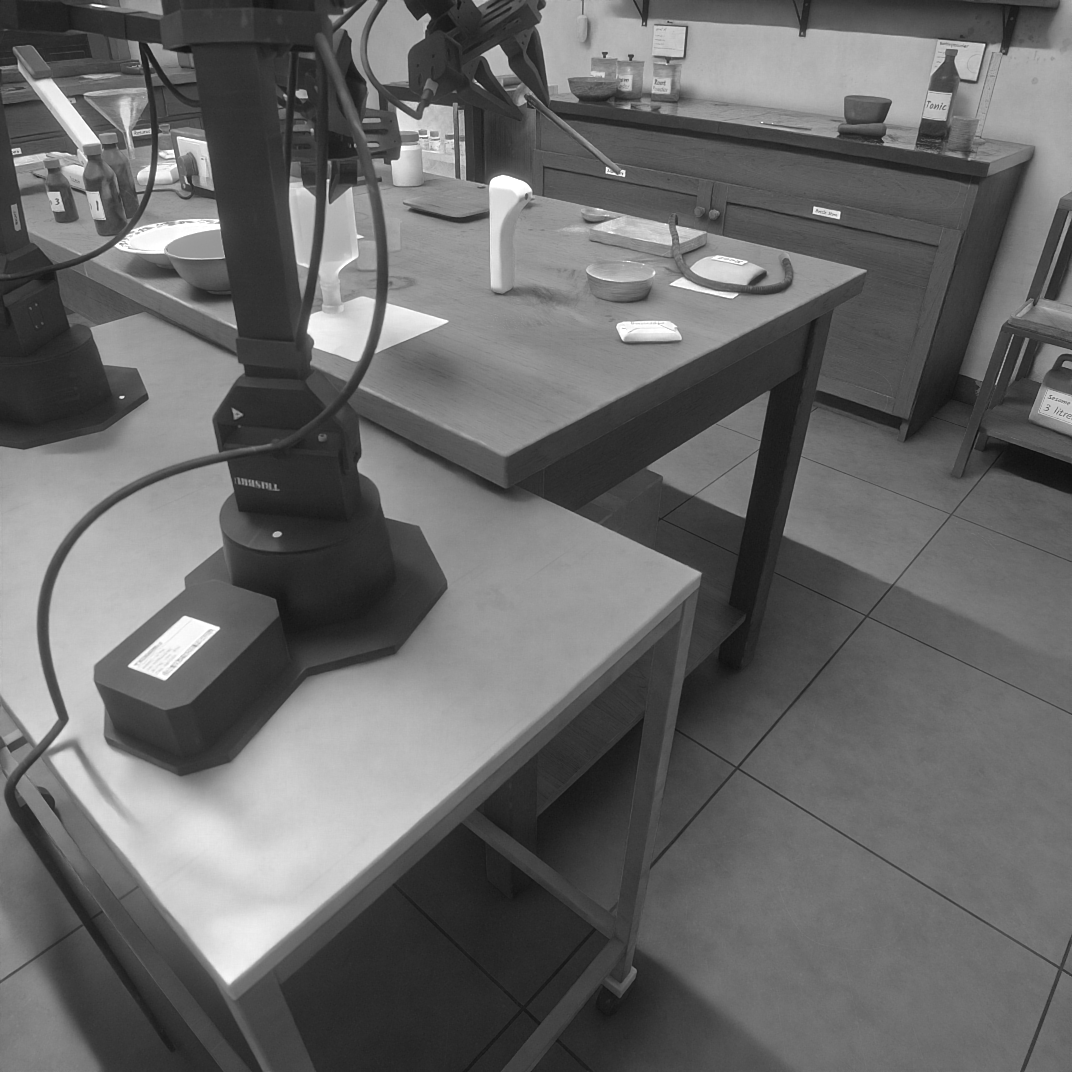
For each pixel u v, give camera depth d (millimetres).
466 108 3102
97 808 479
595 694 610
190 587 572
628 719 1394
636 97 2968
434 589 645
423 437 826
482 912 1263
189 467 494
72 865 1095
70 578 664
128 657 512
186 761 500
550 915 1260
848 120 2463
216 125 458
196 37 429
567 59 3338
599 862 1339
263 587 582
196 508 754
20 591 649
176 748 499
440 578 657
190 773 502
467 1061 1079
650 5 2985
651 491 1554
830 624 1844
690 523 2179
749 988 1165
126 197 1462
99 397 918
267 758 514
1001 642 1796
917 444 2573
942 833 1384
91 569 675
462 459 795
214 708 504
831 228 2429
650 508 1581
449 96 3135
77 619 622
